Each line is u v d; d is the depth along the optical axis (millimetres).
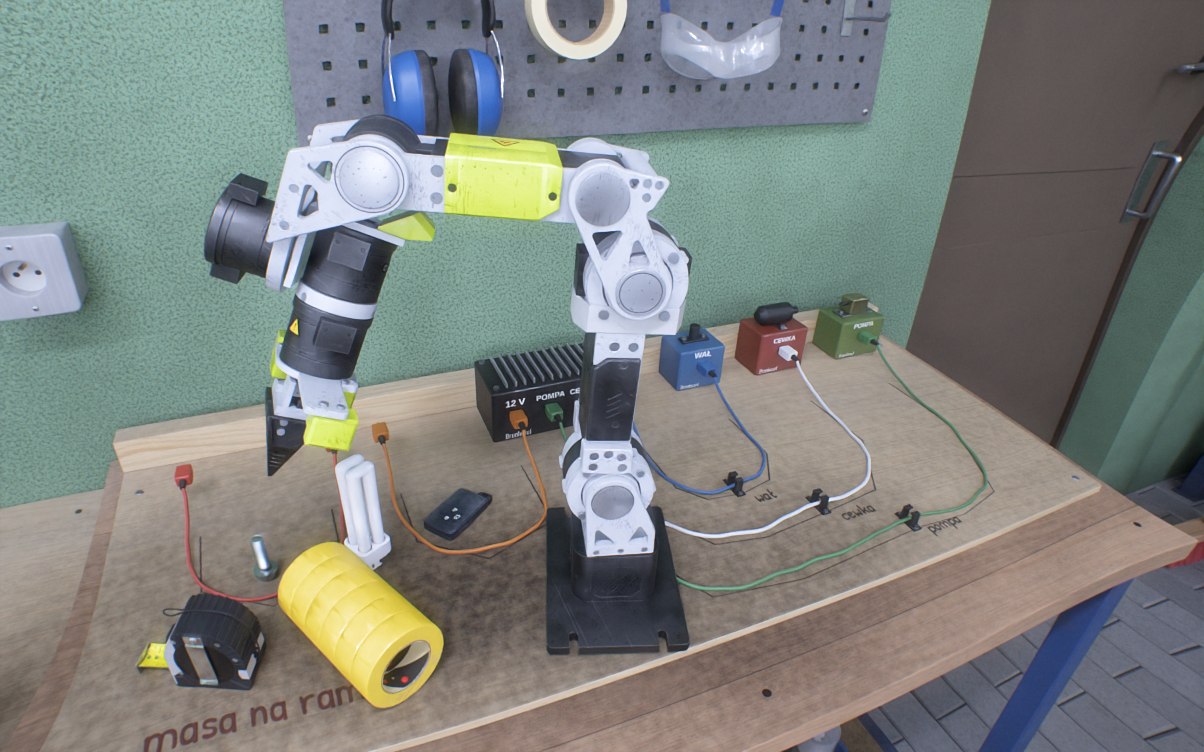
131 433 797
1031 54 1337
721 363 1011
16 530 778
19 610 684
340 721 549
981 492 829
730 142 976
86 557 746
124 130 684
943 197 1191
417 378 928
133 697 550
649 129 901
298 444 516
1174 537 780
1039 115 1427
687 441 901
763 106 950
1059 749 1446
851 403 995
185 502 722
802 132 1015
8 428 773
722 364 1015
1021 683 962
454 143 470
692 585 688
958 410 988
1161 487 2241
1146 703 1562
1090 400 2013
